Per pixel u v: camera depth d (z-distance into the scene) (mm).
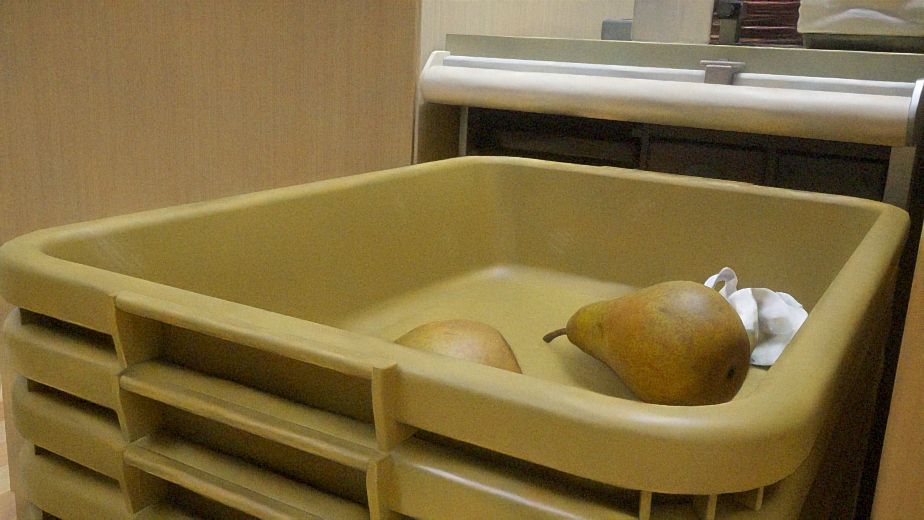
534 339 617
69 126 1236
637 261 727
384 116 961
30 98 1268
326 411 321
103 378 362
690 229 706
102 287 349
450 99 905
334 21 971
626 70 828
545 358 581
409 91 938
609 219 739
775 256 674
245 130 1068
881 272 441
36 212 1312
